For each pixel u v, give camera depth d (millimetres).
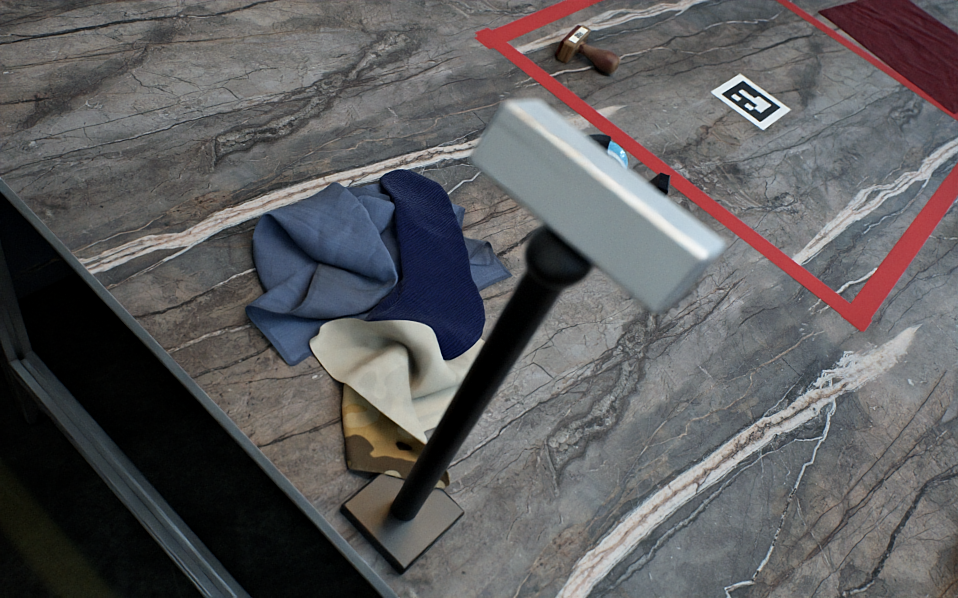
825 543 606
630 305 706
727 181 868
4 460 1177
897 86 1134
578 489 574
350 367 579
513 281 684
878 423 702
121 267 582
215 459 1268
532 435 591
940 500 666
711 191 848
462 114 810
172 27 766
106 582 1114
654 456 611
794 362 720
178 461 1250
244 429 530
